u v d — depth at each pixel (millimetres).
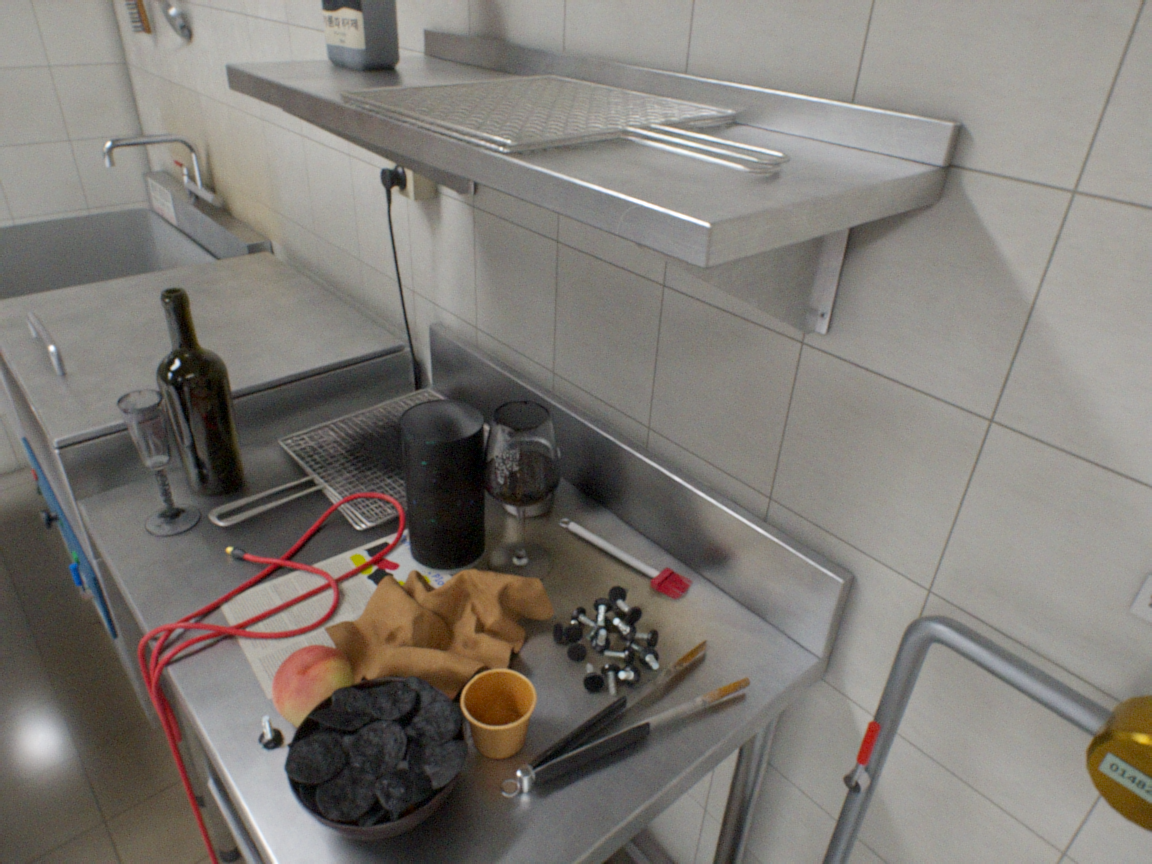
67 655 1959
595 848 716
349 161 1468
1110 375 618
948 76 639
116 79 2346
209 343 1409
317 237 1687
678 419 1009
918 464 769
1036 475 686
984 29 609
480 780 767
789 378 855
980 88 624
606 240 1006
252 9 1580
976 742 819
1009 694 772
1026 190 622
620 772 781
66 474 1151
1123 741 599
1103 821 739
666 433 1034
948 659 813
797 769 1045
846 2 683
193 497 1132
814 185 580
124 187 2477
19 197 2312
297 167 1653
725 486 982
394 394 1478
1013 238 640
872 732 791
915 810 911
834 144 715
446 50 1112
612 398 1097
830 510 869
